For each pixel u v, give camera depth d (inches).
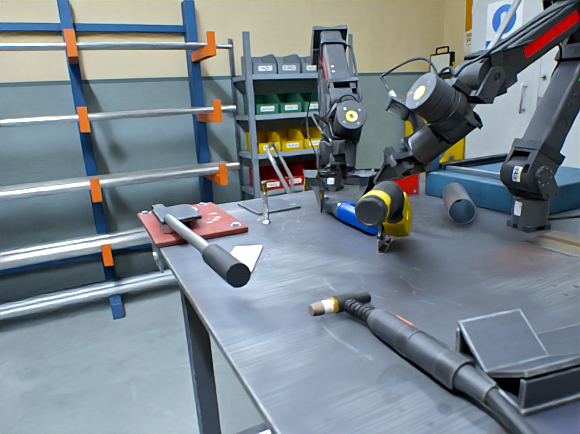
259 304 21.33
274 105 104.81
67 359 76.79
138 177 90.73
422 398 14.12
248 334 18.61
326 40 40.29
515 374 13.06
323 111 44.19
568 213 33.93
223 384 68.01
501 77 25.35
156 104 103.23
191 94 104.68
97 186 84.40
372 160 135.83
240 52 109.49
